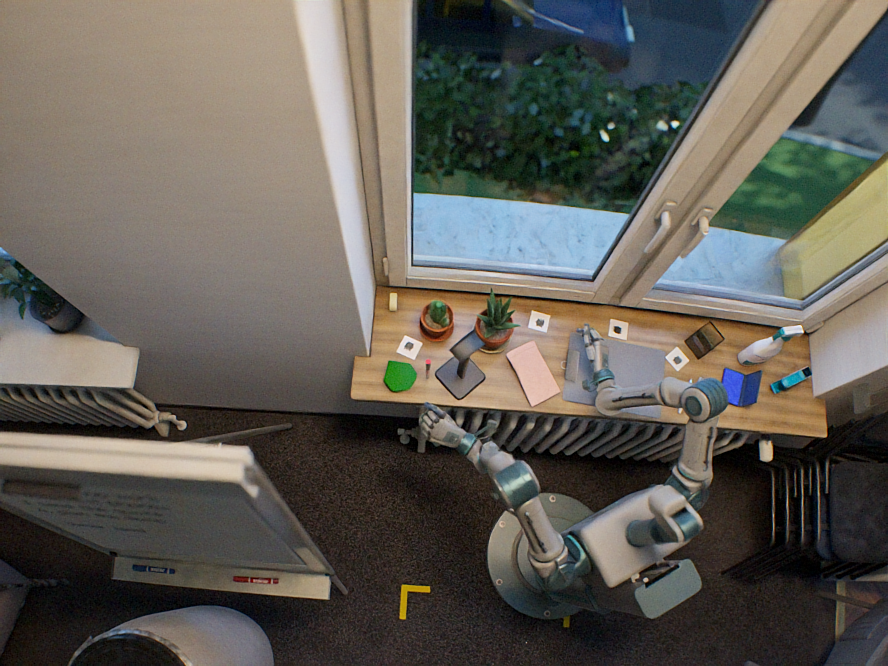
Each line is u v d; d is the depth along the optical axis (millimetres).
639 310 1888
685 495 1517
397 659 2509
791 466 2690
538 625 2548
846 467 1921
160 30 618
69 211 1028
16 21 573
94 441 771
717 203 1244
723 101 938
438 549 2582
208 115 783
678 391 1423
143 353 1891
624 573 1454
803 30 744
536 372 1821
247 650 2034
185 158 884
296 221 1081
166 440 2610
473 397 1826
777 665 2552
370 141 1177
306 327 1622
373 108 1075
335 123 912
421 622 2535
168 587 2517
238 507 1022
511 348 1853
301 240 1152
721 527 2636
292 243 1165
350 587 2546
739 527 2639
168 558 1698
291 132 826
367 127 1132
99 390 1960
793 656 2560
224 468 769
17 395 1987
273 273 1301
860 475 1913
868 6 669
